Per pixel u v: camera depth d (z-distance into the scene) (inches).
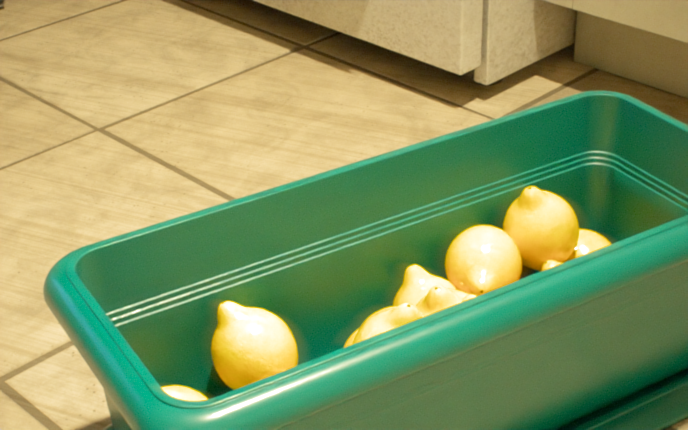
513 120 37.04
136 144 50.72
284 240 34.24
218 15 63.36
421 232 36.72
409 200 36.13
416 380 28.96
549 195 36.98
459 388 30.23
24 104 54.26
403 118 52.17
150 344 33.06
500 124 36.82
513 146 37.50
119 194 46.97
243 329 32.63
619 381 34.01
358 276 36.09
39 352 38.30
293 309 35.27
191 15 63.29
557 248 36.66
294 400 26.11
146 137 51.25
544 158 38.45
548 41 55.11
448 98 53.85
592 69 56.29
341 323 36.46
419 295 35.70
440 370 29.26
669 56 52.96
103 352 27.51
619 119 38.47
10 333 39.22
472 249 35.86
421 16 51.73
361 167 34.62
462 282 35.98
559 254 36.84
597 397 33.84
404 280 36.26
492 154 37.16
